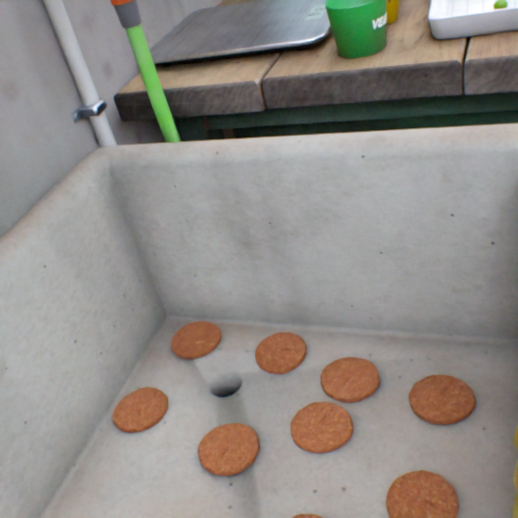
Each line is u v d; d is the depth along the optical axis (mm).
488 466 596
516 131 581
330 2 742
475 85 671
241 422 705
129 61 900
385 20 725
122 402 761
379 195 652
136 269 811
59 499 676
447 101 741
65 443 691
